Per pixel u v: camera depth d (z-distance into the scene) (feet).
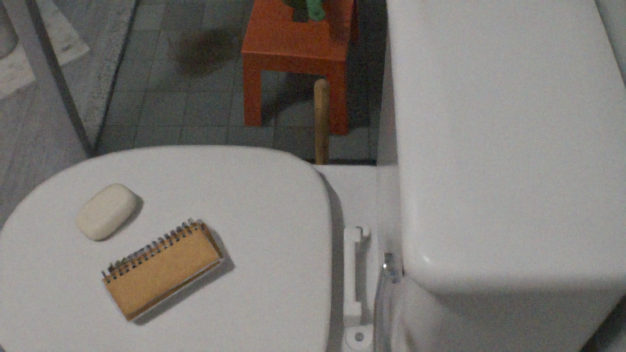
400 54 1.888
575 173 1.626
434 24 1.936
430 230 1.552
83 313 2.680
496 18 1.950
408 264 1.558
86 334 2.629
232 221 2.919
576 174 1.624
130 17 5.557
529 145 1.678
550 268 1.492
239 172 3.075
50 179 3.109
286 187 3.020
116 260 2.701
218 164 3.107
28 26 3.686
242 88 5.139
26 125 5.193
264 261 2.805
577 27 1.932
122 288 2.576
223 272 2.779
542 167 1.638
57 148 5.053
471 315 1.708
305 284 2.745
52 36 5.718
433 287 1.536
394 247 2.141
